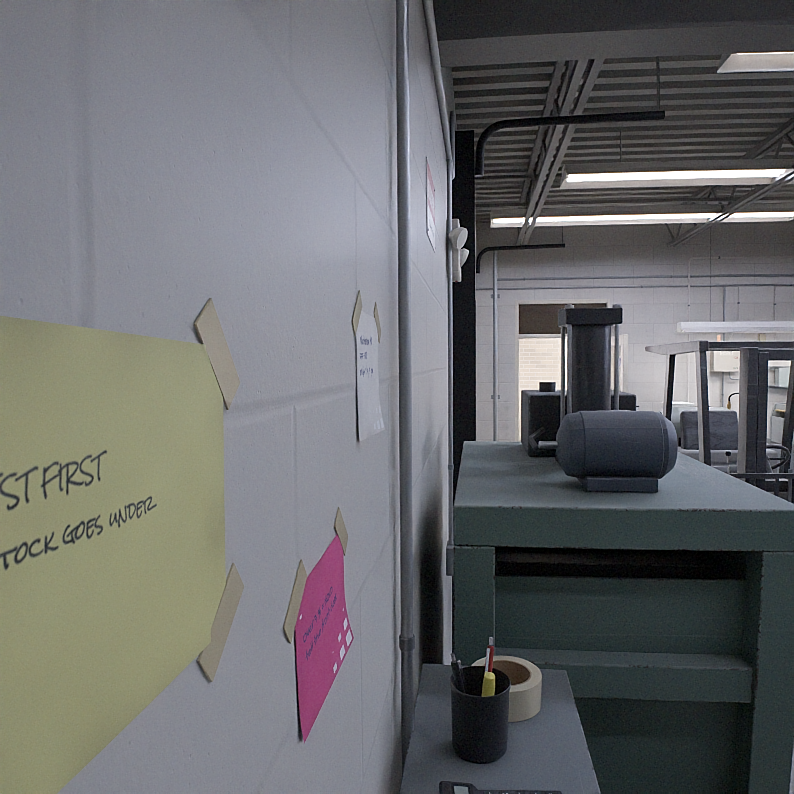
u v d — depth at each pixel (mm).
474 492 1255
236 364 287
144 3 202
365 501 622
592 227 6196
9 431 142
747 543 1079
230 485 280
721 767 1170
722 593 1154
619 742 1194
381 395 728
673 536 1096
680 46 1600
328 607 452
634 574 1293
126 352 192
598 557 1343
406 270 818
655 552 1524
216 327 261
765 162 3553
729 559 1320
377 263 699
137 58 199
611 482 1231
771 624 1080
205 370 251
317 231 435
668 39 1565
